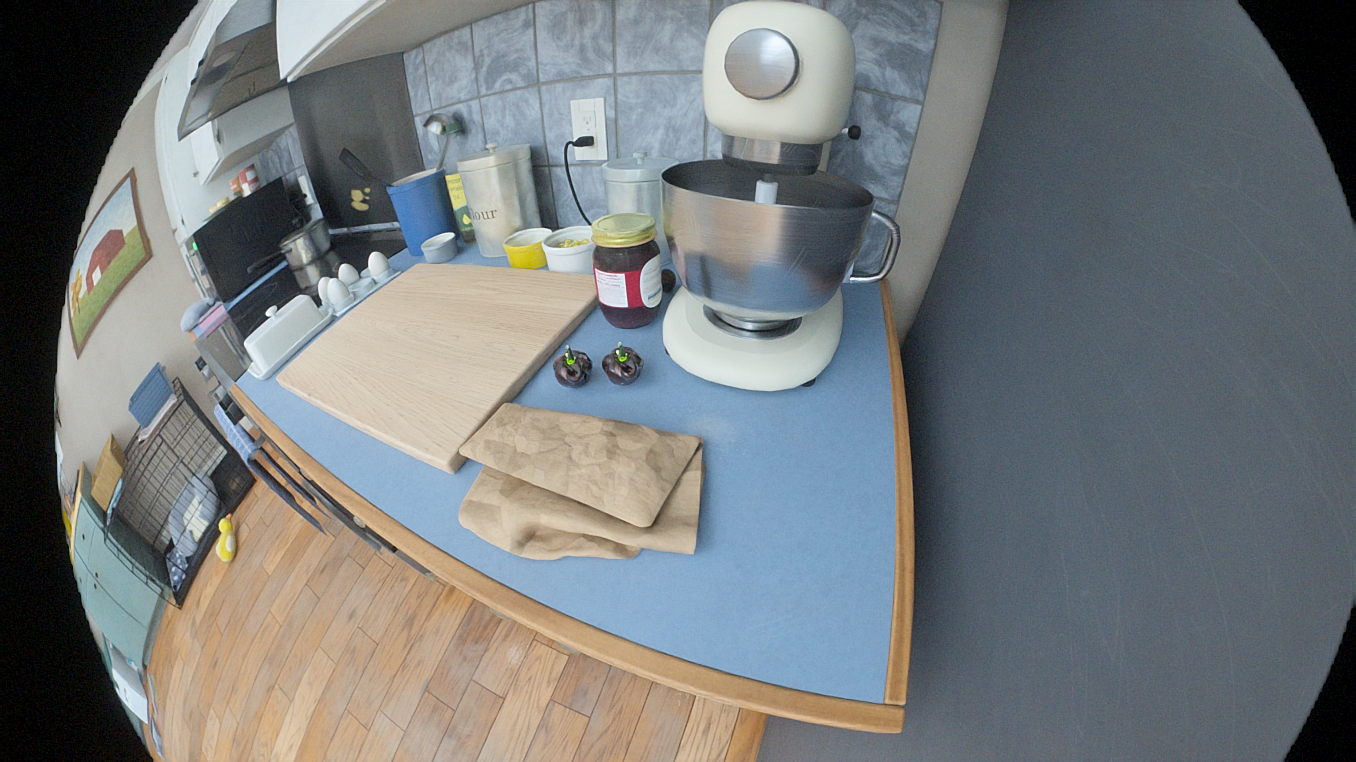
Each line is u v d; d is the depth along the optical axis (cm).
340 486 27.1
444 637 90.1
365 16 19.5
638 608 23.8
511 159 51.1
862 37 35.6
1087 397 17.0
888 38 34.6
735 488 31.1
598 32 42.0
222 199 52.1
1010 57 24.7
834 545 27.8
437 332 41.7
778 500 30.4
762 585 25.4
